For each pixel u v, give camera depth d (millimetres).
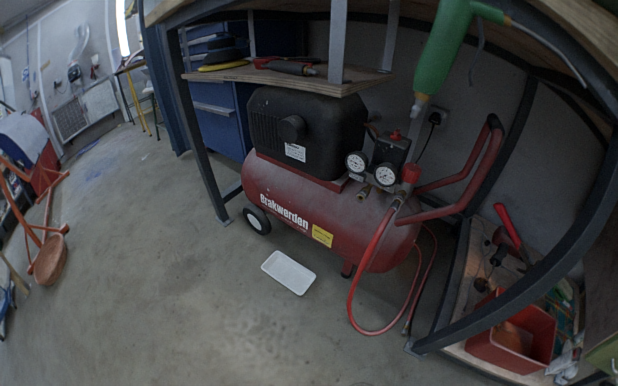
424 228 950
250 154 746
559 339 287
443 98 670
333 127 446
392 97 808
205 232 934
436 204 887
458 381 461
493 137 263
